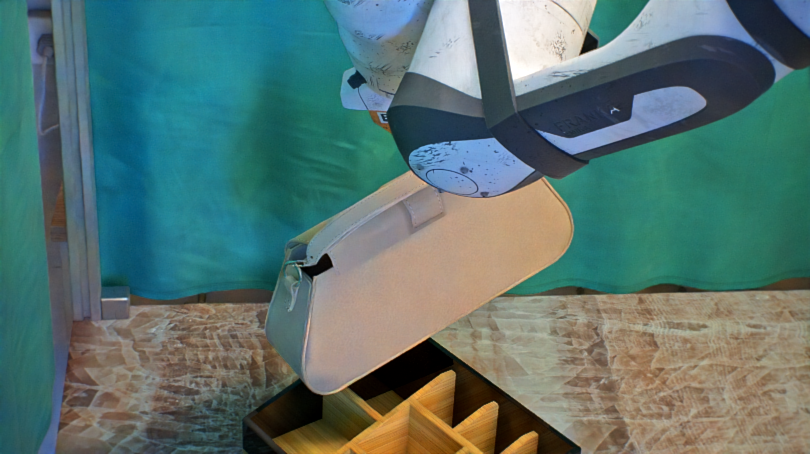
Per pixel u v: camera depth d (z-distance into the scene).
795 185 1.660
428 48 0.873
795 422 1.477
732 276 1.690
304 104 1.529
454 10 0.873
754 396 1.513
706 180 1.634
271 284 1.645
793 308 1.671
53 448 2.291
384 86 1.000
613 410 1.480
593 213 1.642
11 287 1.253
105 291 1.580
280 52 1.506
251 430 1.347
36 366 1.356
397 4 0.899
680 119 0.775
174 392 1.470
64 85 1.443
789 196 1.663
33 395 1.353
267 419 1.373
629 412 1.478
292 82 1.519
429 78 0.857
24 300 1.308
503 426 1.331
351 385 1.427
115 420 1.425
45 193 2.077
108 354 1.523
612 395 1.503
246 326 1.583
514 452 1.280
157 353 1.529
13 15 1.249
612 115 0.782
